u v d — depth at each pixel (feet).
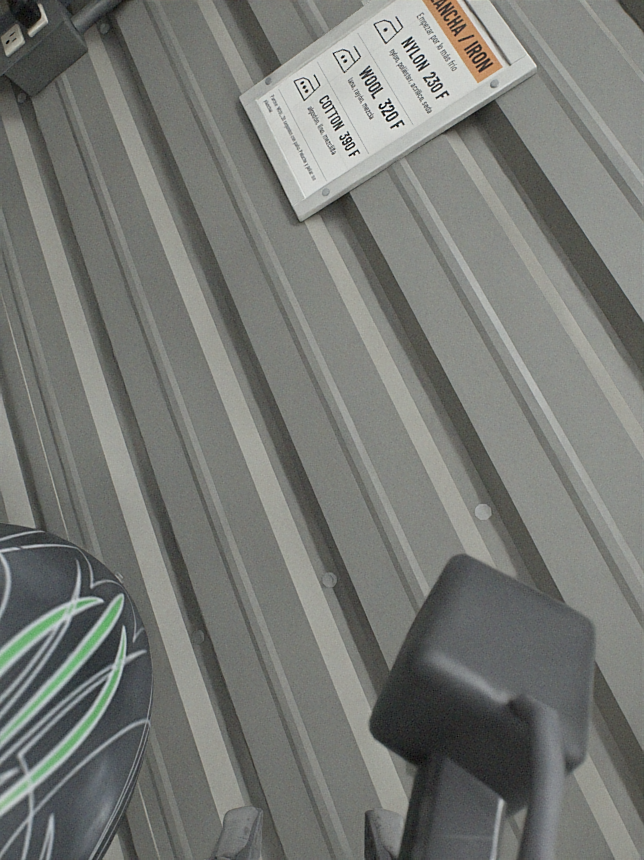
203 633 1.651
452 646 0.214
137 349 1.810
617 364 1.361
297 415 1.575
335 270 1.623
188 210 1.898
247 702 1.507
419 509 1.418
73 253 2.062
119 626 0.967
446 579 0.246
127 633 0.982
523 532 1.340
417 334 1.512
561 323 1.362
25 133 2.251
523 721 0.186
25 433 1.934
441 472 1.452
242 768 1.550
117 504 1.752
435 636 0.216
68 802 0.759
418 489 1.427
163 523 1.755
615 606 1.236
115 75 2.122
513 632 0.226
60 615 0.857
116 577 1.133
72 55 2.088
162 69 1.955
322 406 1.552
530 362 1.374
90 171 1.997
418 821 0.217
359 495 1.479
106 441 1.822
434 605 0.233
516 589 0.247
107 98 2.037
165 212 1.914
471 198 1.486
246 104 1.764
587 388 1.319
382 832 0.548
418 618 0.254
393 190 1.570
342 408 1.527
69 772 0.766
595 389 1.313
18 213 2.109
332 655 1.468
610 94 1.397
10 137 2.202
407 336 1.560
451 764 0.223
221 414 1.663
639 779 1.216
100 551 1.749
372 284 1.619
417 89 1.569
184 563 1.662
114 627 0.950
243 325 1.686
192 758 1.540
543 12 1.489
